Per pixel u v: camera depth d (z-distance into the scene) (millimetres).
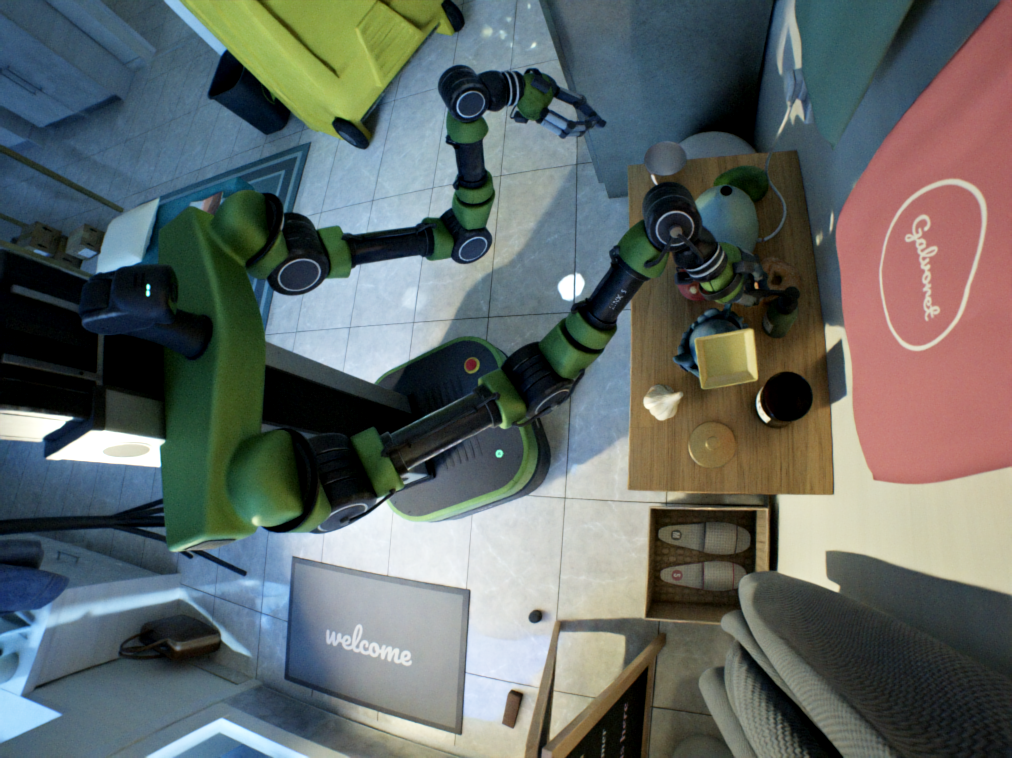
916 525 418
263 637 1726
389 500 1366
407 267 1867
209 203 1769
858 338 392
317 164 2249
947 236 261
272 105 2325
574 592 1366
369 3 1706
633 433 805
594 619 1325
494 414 751
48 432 516
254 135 2558
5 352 465
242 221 691
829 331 699
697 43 961
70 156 3631
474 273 1747
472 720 1371
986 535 326
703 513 1286
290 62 1638
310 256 802
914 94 412
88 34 3262
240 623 1783
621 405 1448
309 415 942
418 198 1936
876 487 512
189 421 589
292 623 1684
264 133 2476
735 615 599
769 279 756
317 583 1683
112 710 1376
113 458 605
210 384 588
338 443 688
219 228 696
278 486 550
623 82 1103
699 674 1184
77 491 2438
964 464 257
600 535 1380
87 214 3228
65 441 530
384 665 1514
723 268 615
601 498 1405
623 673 938
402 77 2188
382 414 1221
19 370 470
